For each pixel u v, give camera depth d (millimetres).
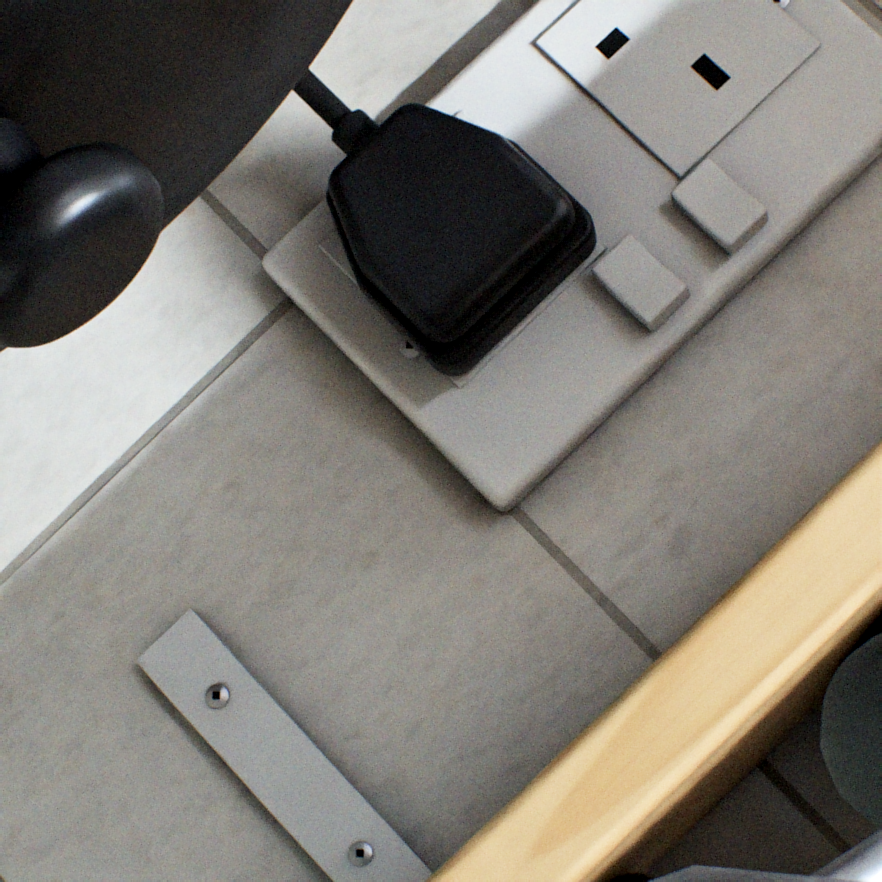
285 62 267
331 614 515
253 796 508
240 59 254
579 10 526
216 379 532
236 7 243
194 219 542
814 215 515
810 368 512
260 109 272
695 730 364
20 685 522
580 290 512
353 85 544
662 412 515
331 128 515
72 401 536
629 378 507
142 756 514
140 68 236
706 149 514
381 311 506
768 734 437
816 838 488
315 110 515
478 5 544
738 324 517
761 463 509
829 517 368
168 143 256
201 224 541
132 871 508
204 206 542
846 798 163
